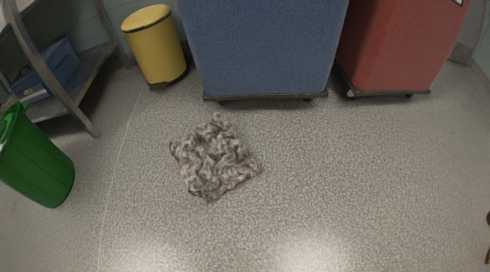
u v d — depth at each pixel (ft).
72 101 2.181
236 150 2.356
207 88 2.379
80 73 2.689
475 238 1.280
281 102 2.876
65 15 2.558
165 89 3.259
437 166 2.048
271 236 1.883
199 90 3.157
